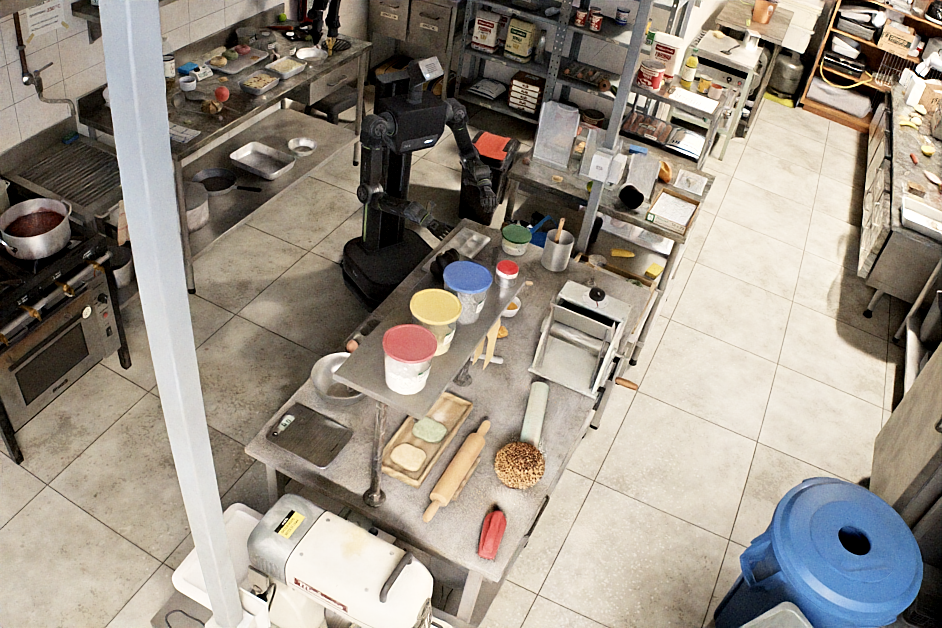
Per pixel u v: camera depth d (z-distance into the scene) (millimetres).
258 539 1805
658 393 3966
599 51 5640
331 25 4580
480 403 2537
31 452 3143
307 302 4122
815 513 2549
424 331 1875
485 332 2095
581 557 3176
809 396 4099
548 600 3005
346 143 4949
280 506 1879
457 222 4856
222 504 3124
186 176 4450
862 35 6497
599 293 2551
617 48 5589
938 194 4698
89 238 3082
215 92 3818
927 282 4268
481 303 2075
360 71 4741
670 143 4908
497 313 2159
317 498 2574
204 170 4439
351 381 1897
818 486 2656
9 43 3050
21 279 2840
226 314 3969
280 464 2245
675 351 4228
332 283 4265
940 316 4078
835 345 4466
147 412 3418
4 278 3042
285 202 4779
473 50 5633
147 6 708
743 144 6317
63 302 3033
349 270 4087
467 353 2025
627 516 3363
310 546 1806
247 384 3636
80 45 3436
